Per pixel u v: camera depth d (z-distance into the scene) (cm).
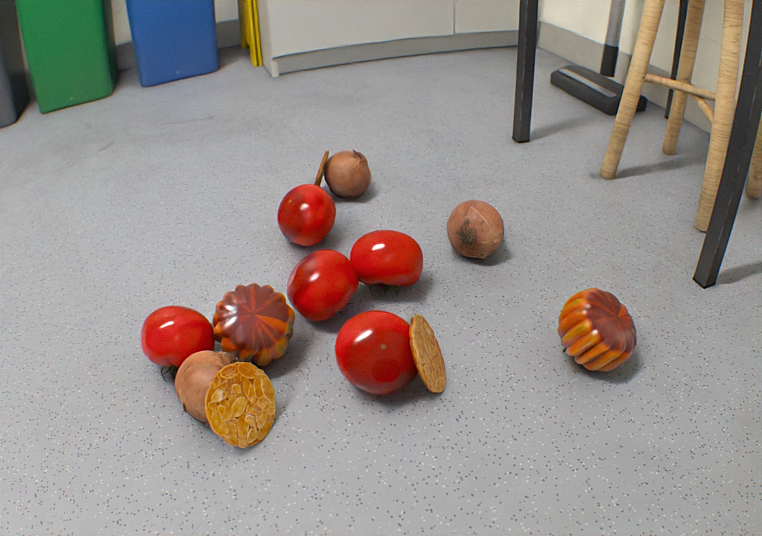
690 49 90.5
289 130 116.0
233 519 46.4
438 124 116.8
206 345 58.0
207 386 51.6
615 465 50.4
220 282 74.7
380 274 67.8
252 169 101.7
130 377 60.2
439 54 161.5
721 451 50.3
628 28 132.8
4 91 129.7
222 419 50.7
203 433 54.3
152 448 52.3
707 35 109.4
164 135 117.7
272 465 51.5
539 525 45.8
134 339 65.4
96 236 84.8
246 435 52.4
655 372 60.1
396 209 89.1
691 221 86.0
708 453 50.3
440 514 47.2
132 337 65.7
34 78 132.2
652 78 85.7
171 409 56.7
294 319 68.6
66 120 132.9
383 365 55.0
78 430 53.3
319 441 54.0
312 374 61.3
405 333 56.5
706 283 71.2
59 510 44.9
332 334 66.5
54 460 49.7
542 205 89.8
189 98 137.4
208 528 45.4
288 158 104.9
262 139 112.7
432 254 79.2
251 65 158.6
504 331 66.5
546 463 51.3
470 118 119.5
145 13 136.3
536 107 125.6
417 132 113.4
